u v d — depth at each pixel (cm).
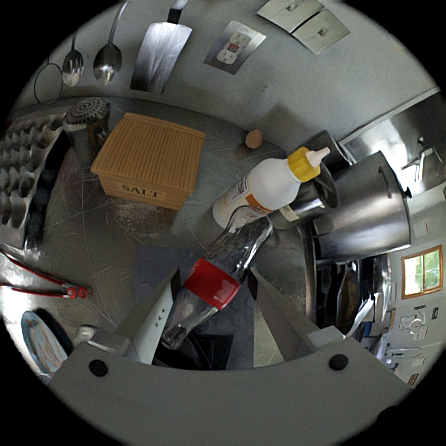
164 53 13.5
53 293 9.6
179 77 23.9
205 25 11.4
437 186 42.3
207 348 18.6
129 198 20.6
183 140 18.8
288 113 35.0
